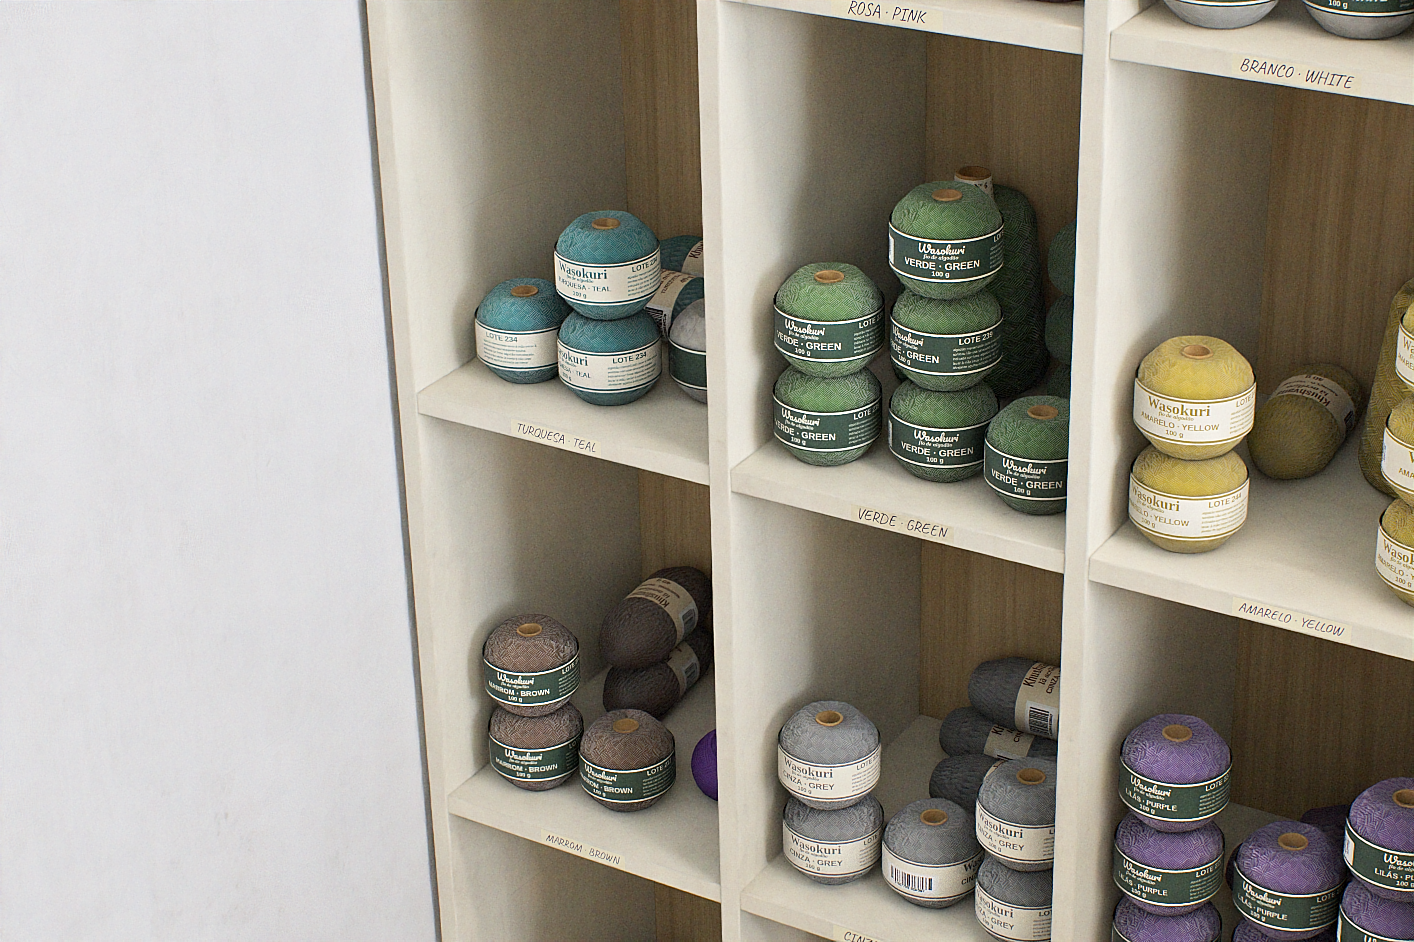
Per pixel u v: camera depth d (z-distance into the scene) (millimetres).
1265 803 2364
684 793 2414
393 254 2202
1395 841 1957
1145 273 1949
